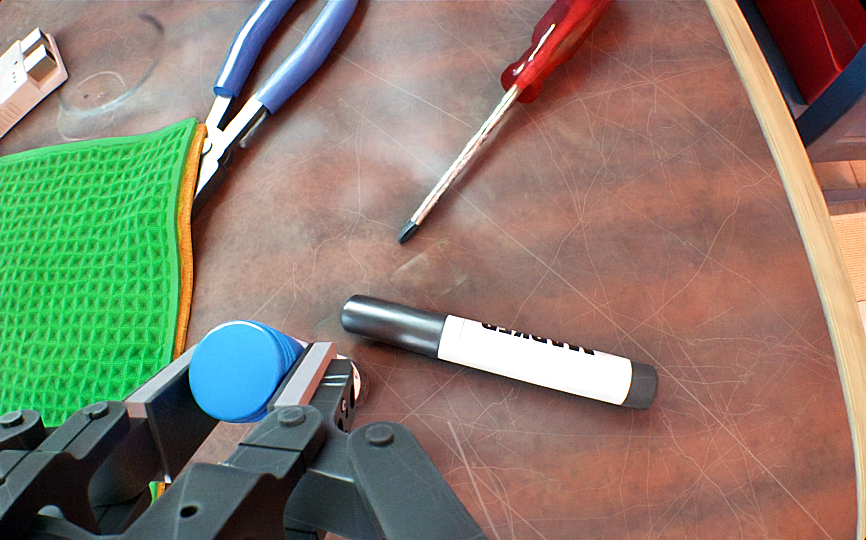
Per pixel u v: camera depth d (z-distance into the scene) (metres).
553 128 0.222
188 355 0.116
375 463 0.071
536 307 0.197
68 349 0.207
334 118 0.237
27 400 0.200
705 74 0.224
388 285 0.206
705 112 0.217
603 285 0.197
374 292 0.206
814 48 0.413
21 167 0.247
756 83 0.219
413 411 0.189
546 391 0.186
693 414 0.177
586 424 0.180
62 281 0.219
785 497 0.162
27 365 0.206
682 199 0.205
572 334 0.192
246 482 0.059
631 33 0.236
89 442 0.074
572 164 0.215
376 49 0.249
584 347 0.189
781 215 0.197
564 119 0.223
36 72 0.260
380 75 0.243
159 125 0.250
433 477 0.067
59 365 0.204
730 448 0.171
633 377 0.166
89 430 0.078
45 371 0.204
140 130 0.250
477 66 0.238
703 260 0.195
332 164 0.229
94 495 0.082
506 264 0.204
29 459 0.061
